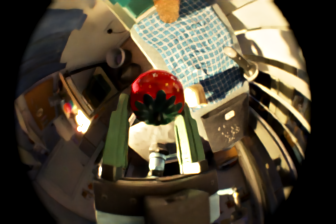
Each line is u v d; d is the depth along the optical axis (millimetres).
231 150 1399
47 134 474
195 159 66
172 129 523
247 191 679
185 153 80
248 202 470
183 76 311
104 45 684
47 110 359
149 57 289
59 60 248
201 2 143
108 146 53
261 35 92
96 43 548
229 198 871
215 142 411
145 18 207
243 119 314
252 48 191
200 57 265
